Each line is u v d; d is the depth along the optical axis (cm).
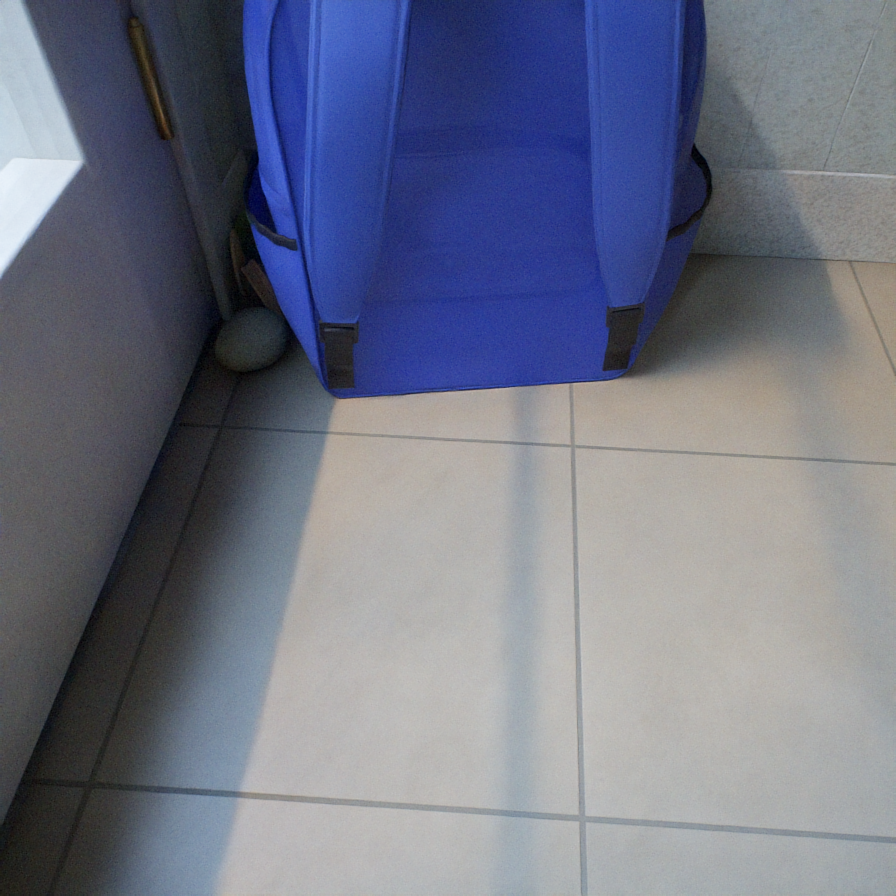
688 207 74.9
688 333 84.3
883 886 50.1
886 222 88.9
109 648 60.0
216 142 79.6
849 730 56.6
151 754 54.9
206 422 75.1
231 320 76.2
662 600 63.3
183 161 70.2
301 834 51.7
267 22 51.1
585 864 50.7
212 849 51.0
